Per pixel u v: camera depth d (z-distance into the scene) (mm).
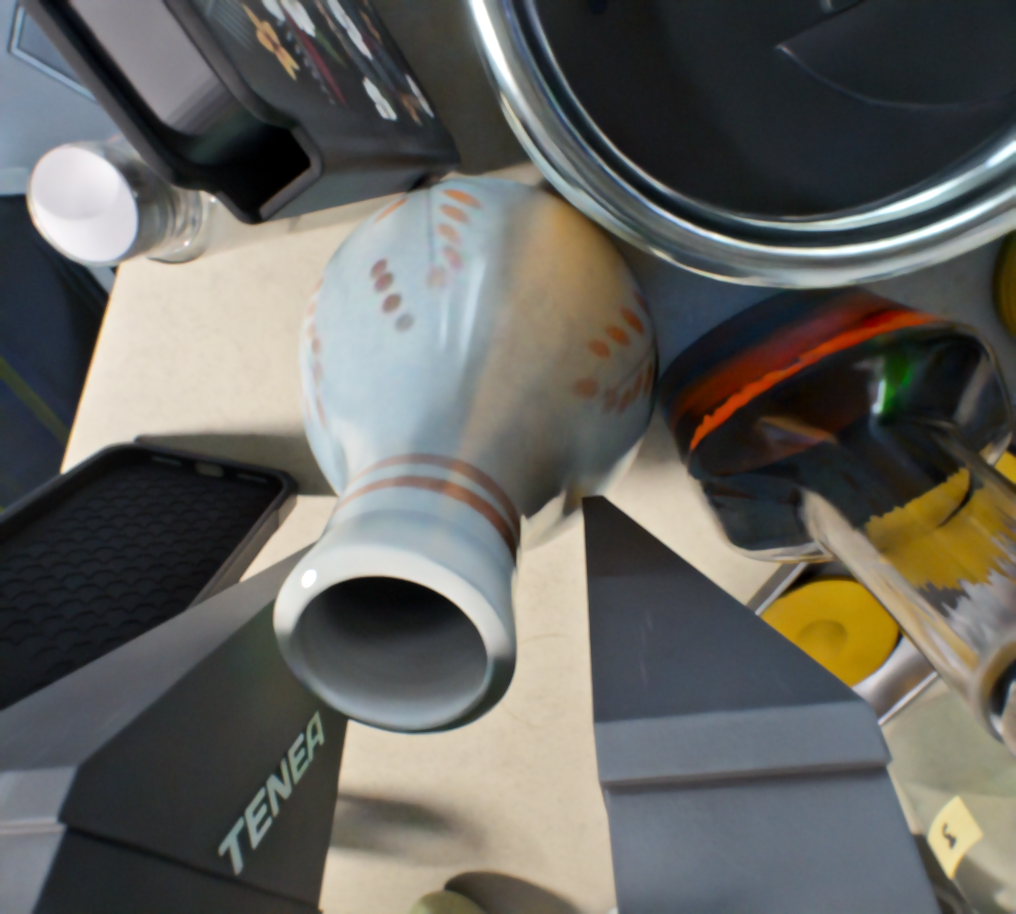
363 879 405
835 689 59
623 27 73
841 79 73
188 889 80
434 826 381
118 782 71
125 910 70
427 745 353
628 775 56
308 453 281
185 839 80
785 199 80
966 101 73
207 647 92
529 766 356
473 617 81
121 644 194
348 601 105
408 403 118
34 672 179
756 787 56
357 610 106
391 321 136
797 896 51
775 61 74
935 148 77
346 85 116
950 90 73
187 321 259
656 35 73
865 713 56
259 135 86
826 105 76
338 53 124
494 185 169
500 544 95
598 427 146
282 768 104
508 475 112
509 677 86
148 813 74
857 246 72
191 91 74
